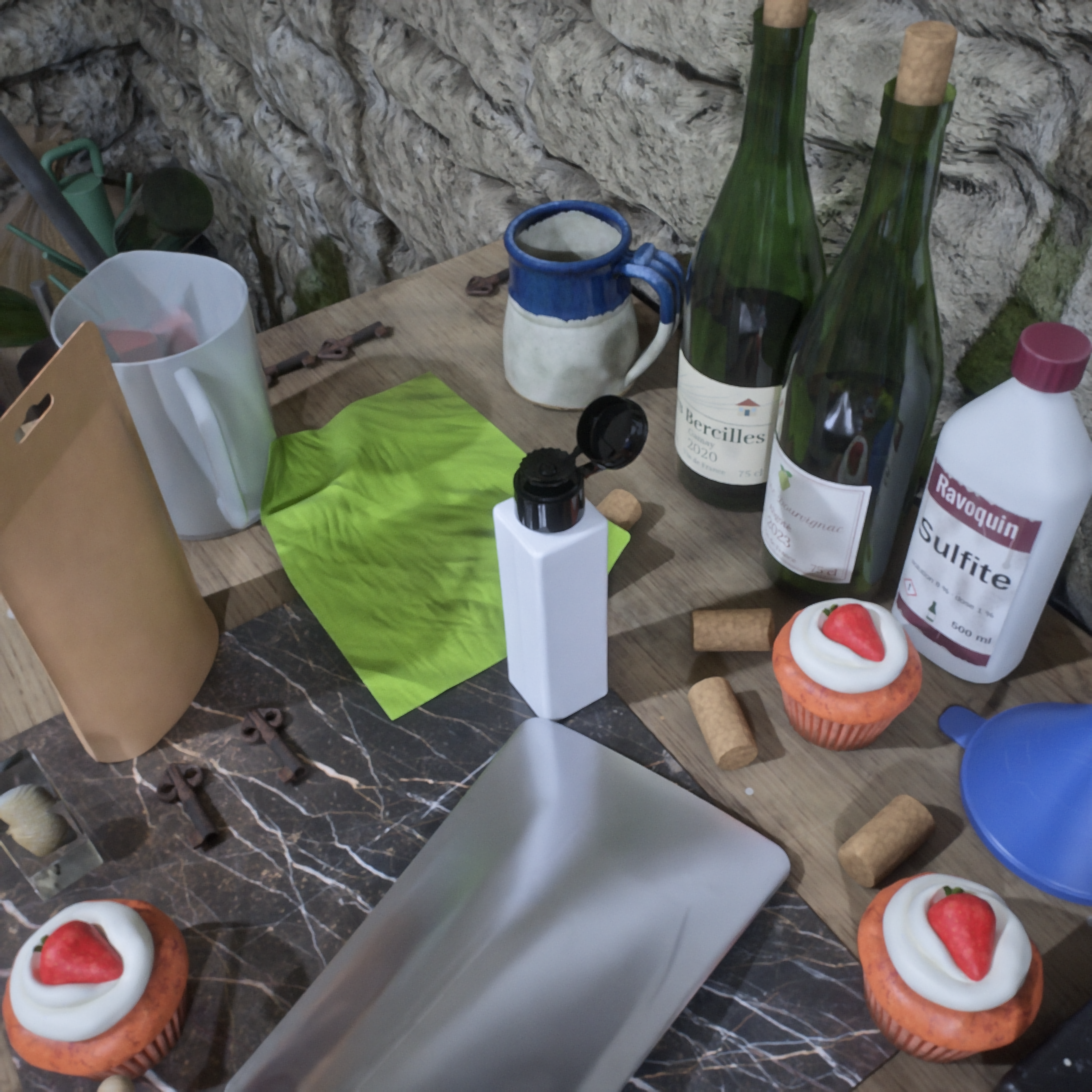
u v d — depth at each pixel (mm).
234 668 658
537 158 992
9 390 1891
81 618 551
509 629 604
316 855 573
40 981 464
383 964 490
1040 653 646
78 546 546
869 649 567
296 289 1747
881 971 472
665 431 791
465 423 803
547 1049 463
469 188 1119
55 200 984
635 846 540
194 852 576
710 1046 501
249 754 616
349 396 831
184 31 1712
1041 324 518
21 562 518
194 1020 517
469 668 650
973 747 594
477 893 509
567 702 615
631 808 559
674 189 822
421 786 598
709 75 748
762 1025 507
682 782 594
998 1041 456
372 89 1226
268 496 738
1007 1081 462
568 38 871
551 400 803
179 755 617
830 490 604
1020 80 563
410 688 642
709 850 548
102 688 578
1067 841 537
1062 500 530
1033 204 599
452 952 479
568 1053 467
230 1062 504
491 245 966
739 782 595
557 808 556
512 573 561
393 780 602
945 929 461
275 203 1644
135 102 1998
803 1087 488
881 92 629
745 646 644
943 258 649
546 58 886
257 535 735
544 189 1006
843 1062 495
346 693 642
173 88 1857
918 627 637
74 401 546
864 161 701
